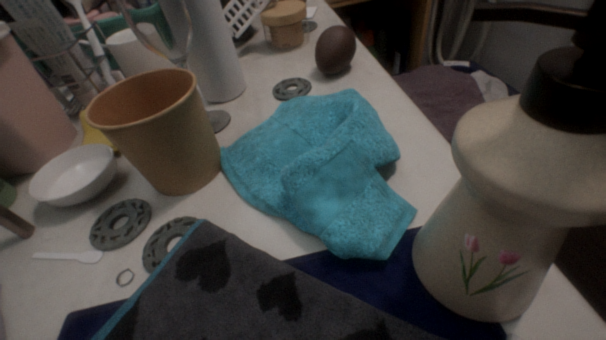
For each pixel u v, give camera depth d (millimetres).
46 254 260
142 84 286
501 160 104
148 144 236
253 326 180
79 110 434
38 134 334
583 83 85
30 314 223
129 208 281
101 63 462
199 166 278
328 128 286
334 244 205
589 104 85
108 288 229
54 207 305
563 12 84
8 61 311
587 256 922
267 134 305
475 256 141
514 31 868
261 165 281
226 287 201
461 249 146
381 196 233
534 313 177
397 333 158
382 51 1105
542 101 94
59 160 318
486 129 112
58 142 363
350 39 391
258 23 630
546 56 98
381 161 245
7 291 240
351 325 168
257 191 265
